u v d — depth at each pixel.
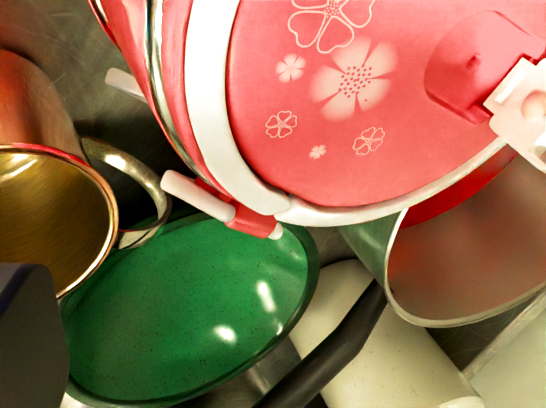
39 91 0.290
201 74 0.166
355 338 0.377
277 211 0.211
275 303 0.473
